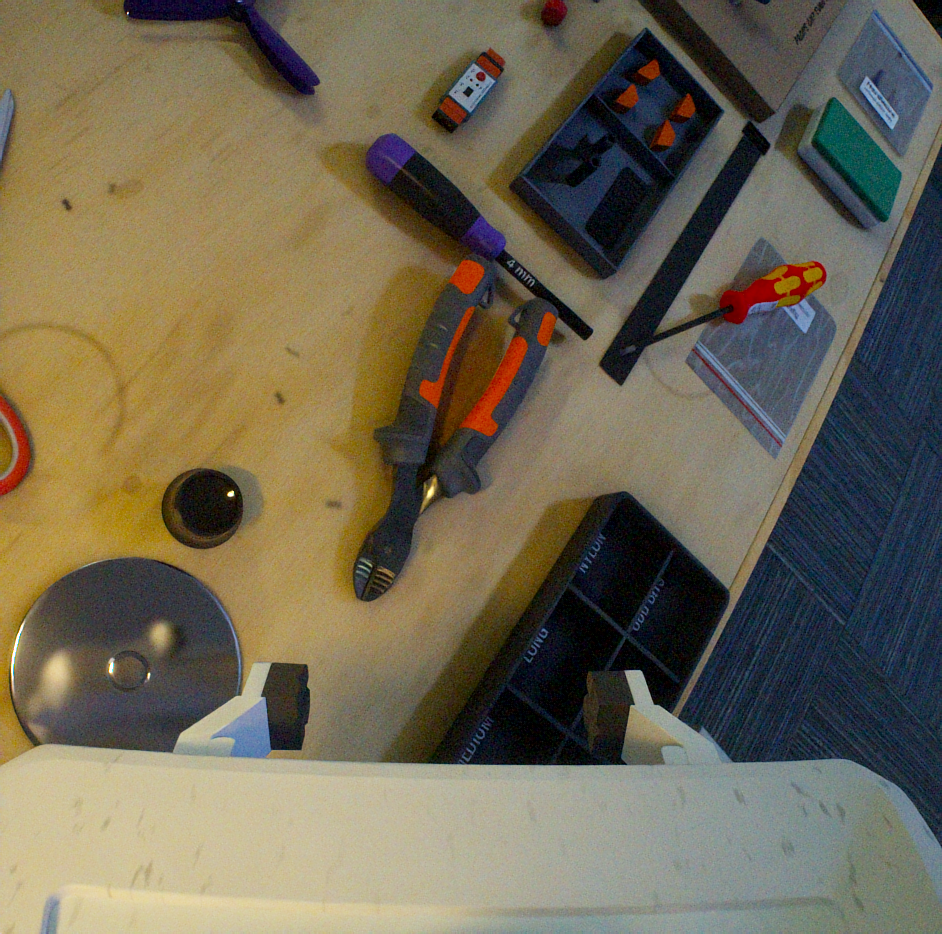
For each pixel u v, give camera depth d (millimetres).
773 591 1679
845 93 648
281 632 386
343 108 438
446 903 135
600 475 477
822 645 1726
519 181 468
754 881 140
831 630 1744
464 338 450
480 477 443
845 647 1758
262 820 151
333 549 403
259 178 411
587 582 459
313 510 401
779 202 584
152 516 367
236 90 412
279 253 411
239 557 382
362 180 437
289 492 397
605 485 478
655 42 535
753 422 537
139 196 383
